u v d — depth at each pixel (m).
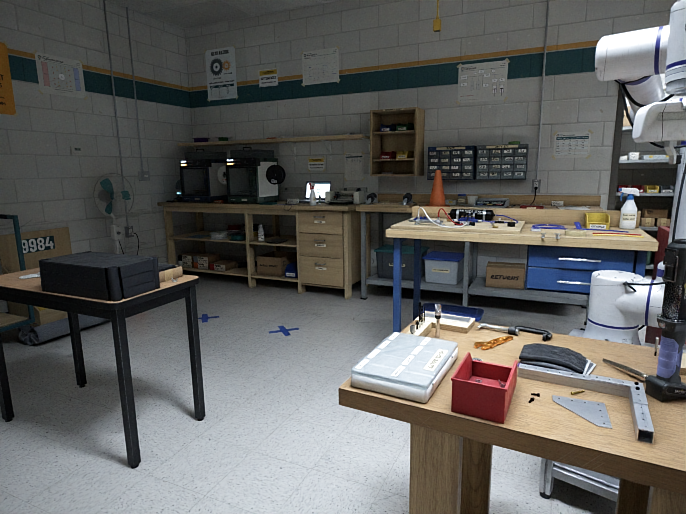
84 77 4.252
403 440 2.081
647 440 0.829
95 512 1.665
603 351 1.234
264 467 1.905
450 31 4.114
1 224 3.692
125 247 4.789
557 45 3.785
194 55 5.343
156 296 1.914
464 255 3.873
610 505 1.664
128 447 1.890
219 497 1.733
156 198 5.119
